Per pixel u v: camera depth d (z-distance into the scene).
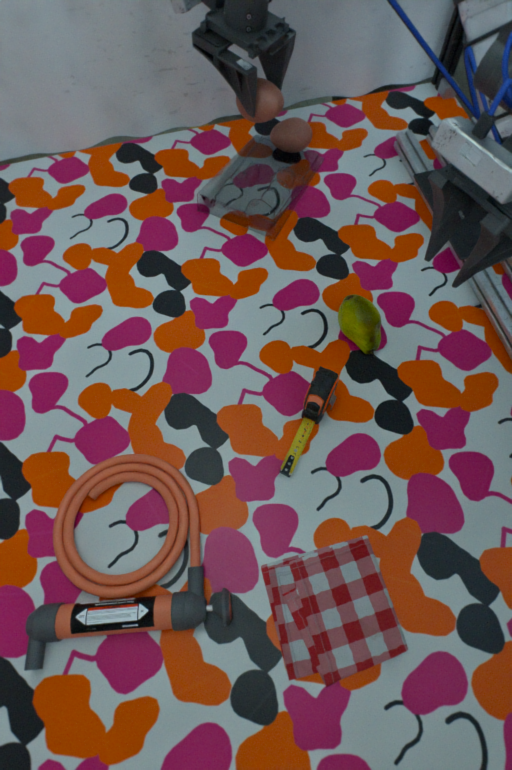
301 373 0.716
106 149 0.930
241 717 0.536
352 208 0.853
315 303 0.769
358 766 0.515
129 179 0.895
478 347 0.728
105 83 0.850
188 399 0.702
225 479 0.650
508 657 0.555
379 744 0.523
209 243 0.826
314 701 0.541
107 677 0.555
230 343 0.740
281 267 0.801
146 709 0.541
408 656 0.557
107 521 0.630
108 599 0.590
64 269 0.808
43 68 0.789
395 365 0.718
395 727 0.529
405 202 0.856
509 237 0.486
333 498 0.636
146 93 0.871
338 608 0.576
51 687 0.552
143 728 0.533
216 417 0.689
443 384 0.704
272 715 0.536
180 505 0.619
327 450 0.665
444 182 0.453
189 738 0.528
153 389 0.710
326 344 0.736
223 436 0.676
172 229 0.841
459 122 0.405
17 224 0.853
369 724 0.530
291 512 0.630
